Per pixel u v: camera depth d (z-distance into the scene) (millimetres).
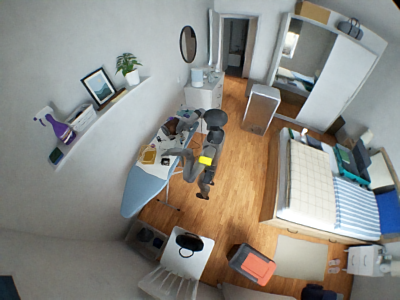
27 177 364
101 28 429
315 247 1069
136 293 536
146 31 717
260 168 1845
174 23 920
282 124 2339
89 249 719
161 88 1244
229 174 1851
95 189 859
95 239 924
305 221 928
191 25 1177
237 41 4510
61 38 285
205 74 1761
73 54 387
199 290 889
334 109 1528
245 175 1813
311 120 2036
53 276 277
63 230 604
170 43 1036
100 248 847
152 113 1270
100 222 967
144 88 1020
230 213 1548
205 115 652
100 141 799
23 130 307
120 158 1049
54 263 350
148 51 853
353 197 782
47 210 490
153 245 1376
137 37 684
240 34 4146
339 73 1027
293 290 853
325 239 1024
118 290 482
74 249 587
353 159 1014
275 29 1366
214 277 1143
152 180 941
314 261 972
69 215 652
